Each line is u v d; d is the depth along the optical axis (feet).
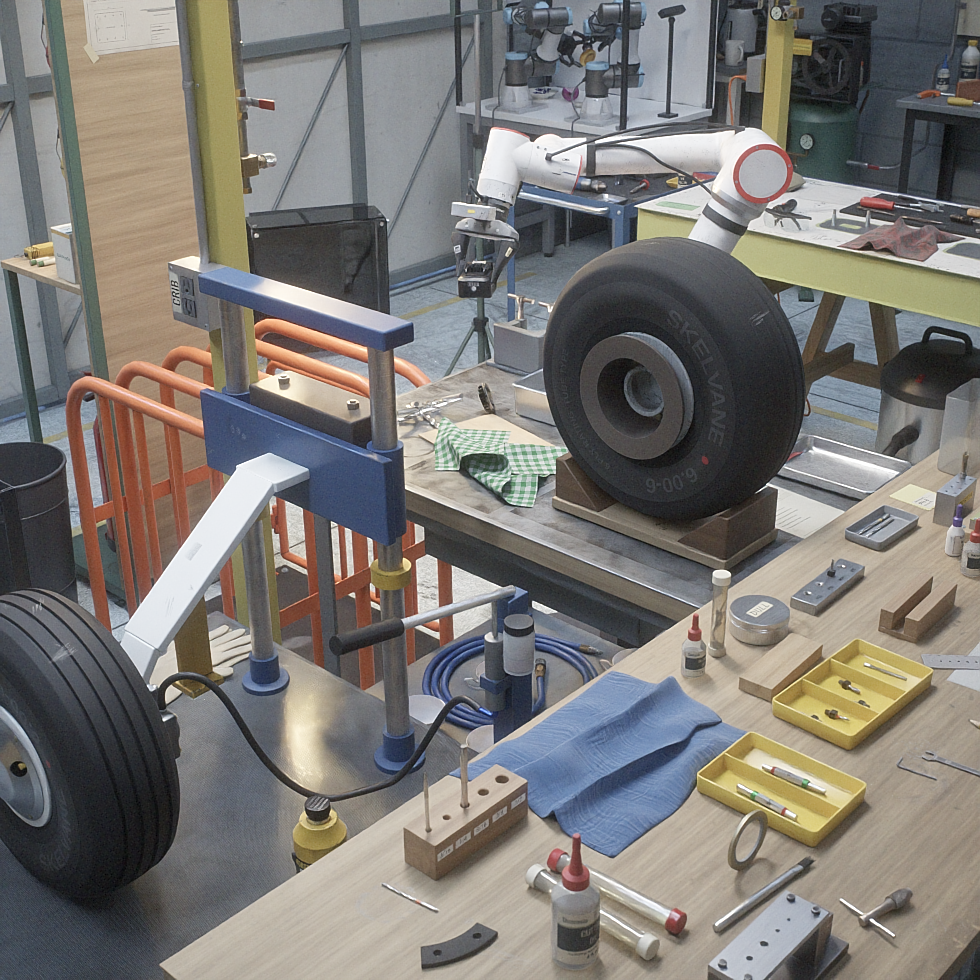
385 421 6.652
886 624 5.965
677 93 18.980
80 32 10.070
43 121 15.216
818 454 8.269
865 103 19.493
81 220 10.455
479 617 11.768
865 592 6.301
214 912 6.514
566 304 7.132
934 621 6.026
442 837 4.599
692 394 6.791
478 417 8.811
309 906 4.524
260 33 17.001
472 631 10.312
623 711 5.348
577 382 7.252
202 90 7.526
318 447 6.891
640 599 6.974
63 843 6.165
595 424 7.153
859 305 19.045
